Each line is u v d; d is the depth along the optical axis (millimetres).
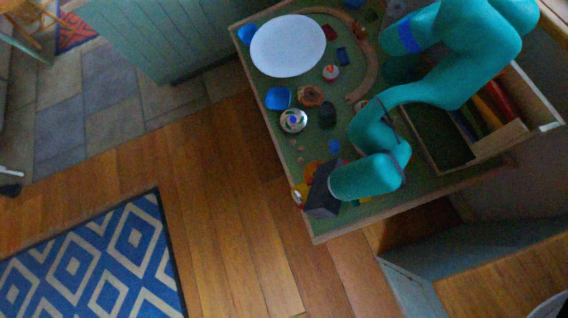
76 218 1819
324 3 1281
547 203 790
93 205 1824
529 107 610
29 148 2167
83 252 1706
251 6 1570
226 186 1646
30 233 1864
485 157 755
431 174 901
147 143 1903
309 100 1073
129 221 1709
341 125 1041
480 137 760
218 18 1569
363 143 541
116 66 2271
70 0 1197
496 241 756
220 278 1459
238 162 1685
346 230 887
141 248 1624
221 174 1682
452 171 868
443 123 944
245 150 1703
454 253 801
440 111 962
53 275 1699
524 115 630
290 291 1356
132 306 1511
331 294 1308
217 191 1648
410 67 955
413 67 967
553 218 751
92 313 1550
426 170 910
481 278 530
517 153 827
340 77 1117
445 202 1333
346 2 1243
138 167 1848
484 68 463
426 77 520
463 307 520
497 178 960
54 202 1911
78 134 2093
